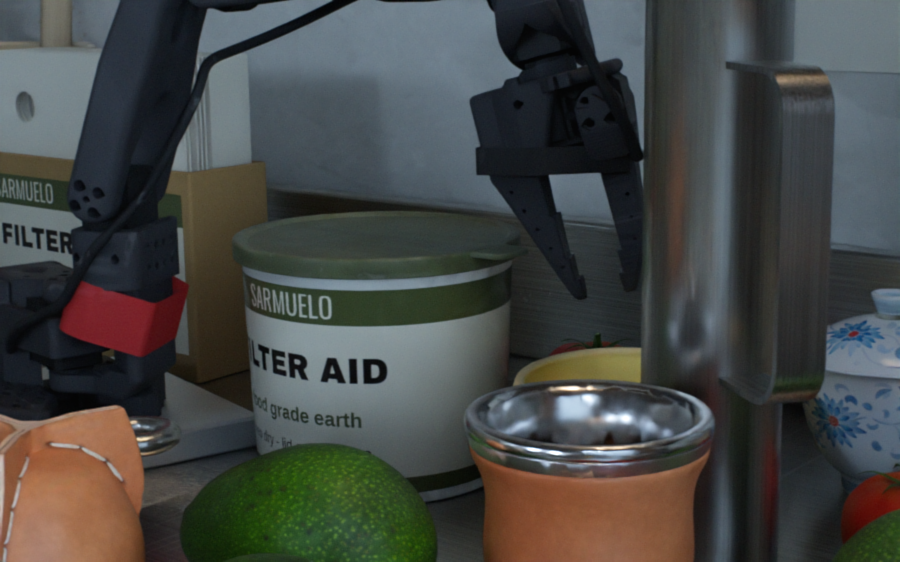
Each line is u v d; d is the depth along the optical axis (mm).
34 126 987
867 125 839
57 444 516
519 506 495
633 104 687
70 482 501
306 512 540
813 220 500
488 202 1014
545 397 545
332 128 1091
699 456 495
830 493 716
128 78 703
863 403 670
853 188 851
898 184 834
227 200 918
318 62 1089
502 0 651
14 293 784
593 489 480
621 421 543
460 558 643
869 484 601
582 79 653
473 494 721
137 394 773
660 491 487
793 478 737
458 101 1015
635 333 912
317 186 1110
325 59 1084
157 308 738
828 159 497
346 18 1065
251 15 1123
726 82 529
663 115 542
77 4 1246
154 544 664
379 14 1046
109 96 705
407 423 697
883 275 807
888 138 833
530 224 685
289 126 1118
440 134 1030
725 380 545
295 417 707
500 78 991
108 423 525
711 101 531
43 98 976
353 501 542
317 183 1110
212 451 780
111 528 505
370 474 552
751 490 561
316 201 1060
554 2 655
